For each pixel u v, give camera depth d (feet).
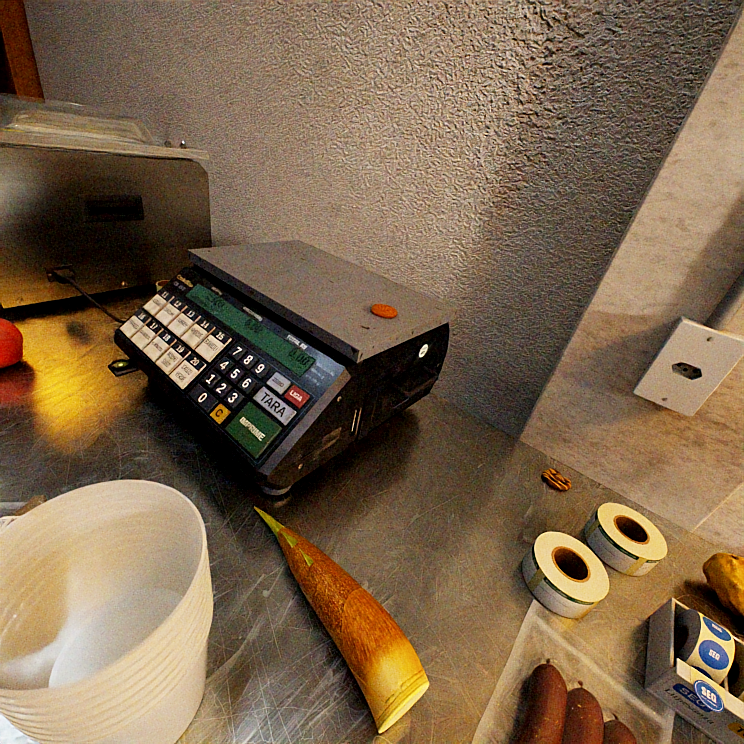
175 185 3.008
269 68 2.940
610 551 1.687
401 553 1.587
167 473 1.717
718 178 1.486
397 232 2.774
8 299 2.497
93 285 2.861
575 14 1.801
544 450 2.329
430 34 2.194
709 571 1.644
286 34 2.750
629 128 1.826
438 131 2.355
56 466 1.646
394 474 1.956
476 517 1.813
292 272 2.162
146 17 3.568
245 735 1.042
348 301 1.941
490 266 2.456
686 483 1.924
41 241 2.499
